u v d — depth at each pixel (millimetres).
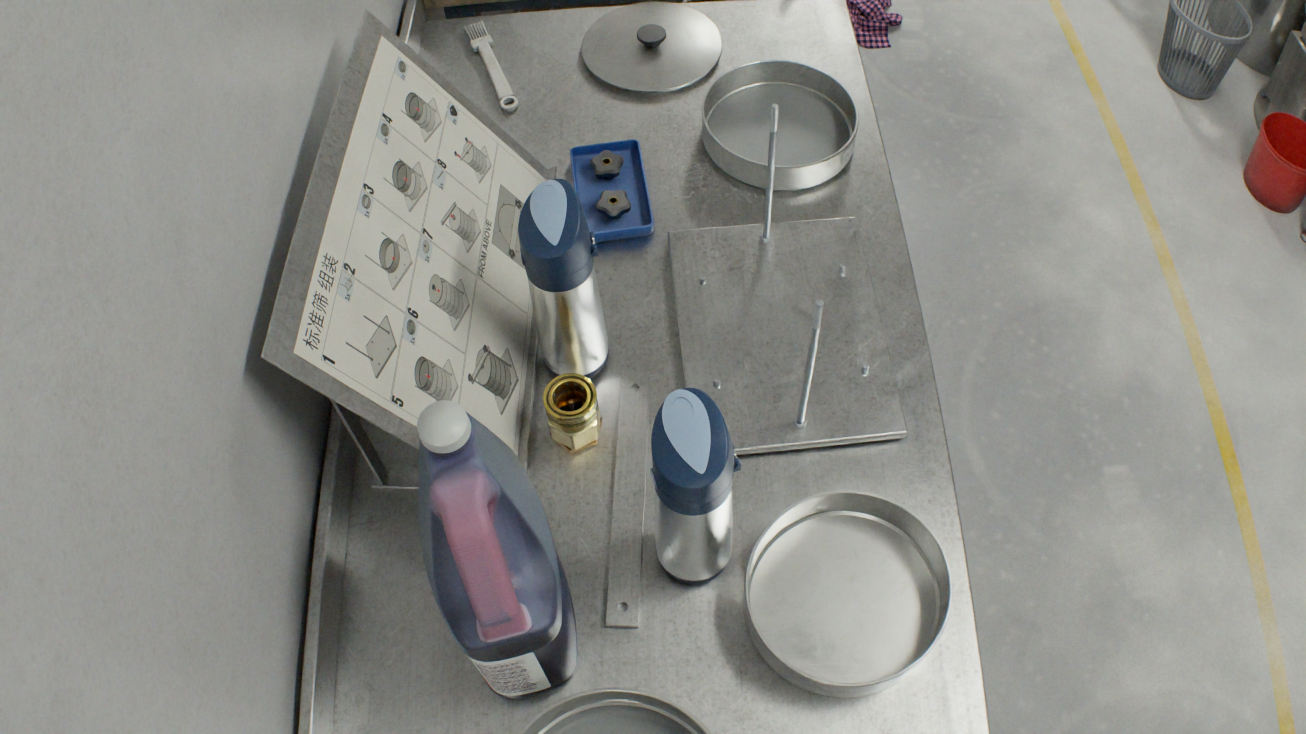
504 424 1082
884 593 993
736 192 1284
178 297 735
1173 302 2145
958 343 2114
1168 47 2570
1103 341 2099
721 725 933
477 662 831
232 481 823
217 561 777
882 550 1018
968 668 946
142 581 645
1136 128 2446
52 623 520
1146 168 2369
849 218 1231
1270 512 1849
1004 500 1915
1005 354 2094
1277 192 2227
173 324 725
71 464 565
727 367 1125
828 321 1152
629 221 1262
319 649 931
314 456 1040
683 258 1208
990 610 1797
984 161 2390
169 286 720
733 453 845
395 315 987
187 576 719
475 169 1169
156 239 698
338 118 993
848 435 1073
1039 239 2255
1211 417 1980
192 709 695
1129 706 1668
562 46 1452
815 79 1348
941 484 1056
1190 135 2432
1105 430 1982
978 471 1953
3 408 492
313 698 900
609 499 1067
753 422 1088
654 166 1313
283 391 960
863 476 1067
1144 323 2119
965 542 1874
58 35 543
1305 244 2224
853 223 1226
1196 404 2000
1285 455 1916
